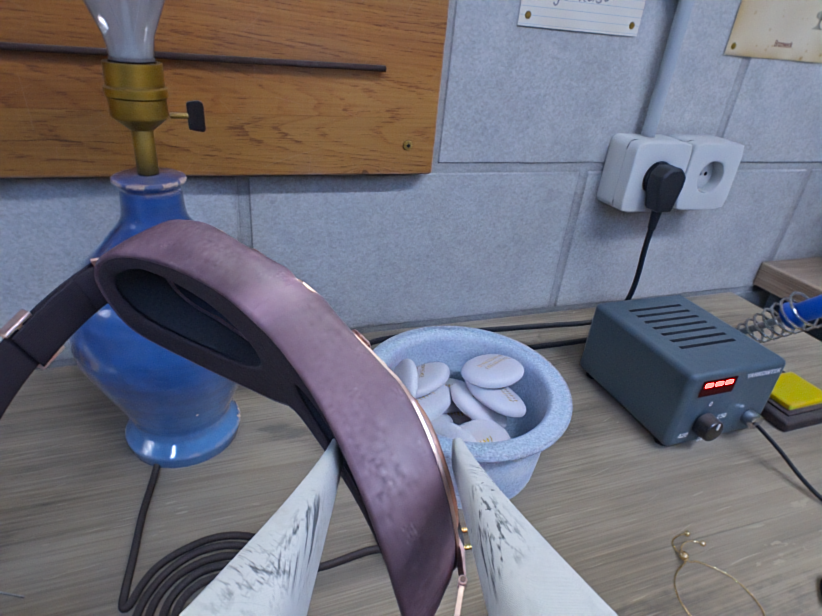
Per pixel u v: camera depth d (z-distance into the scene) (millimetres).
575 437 521
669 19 597
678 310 580
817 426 569
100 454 451
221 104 466
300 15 454
